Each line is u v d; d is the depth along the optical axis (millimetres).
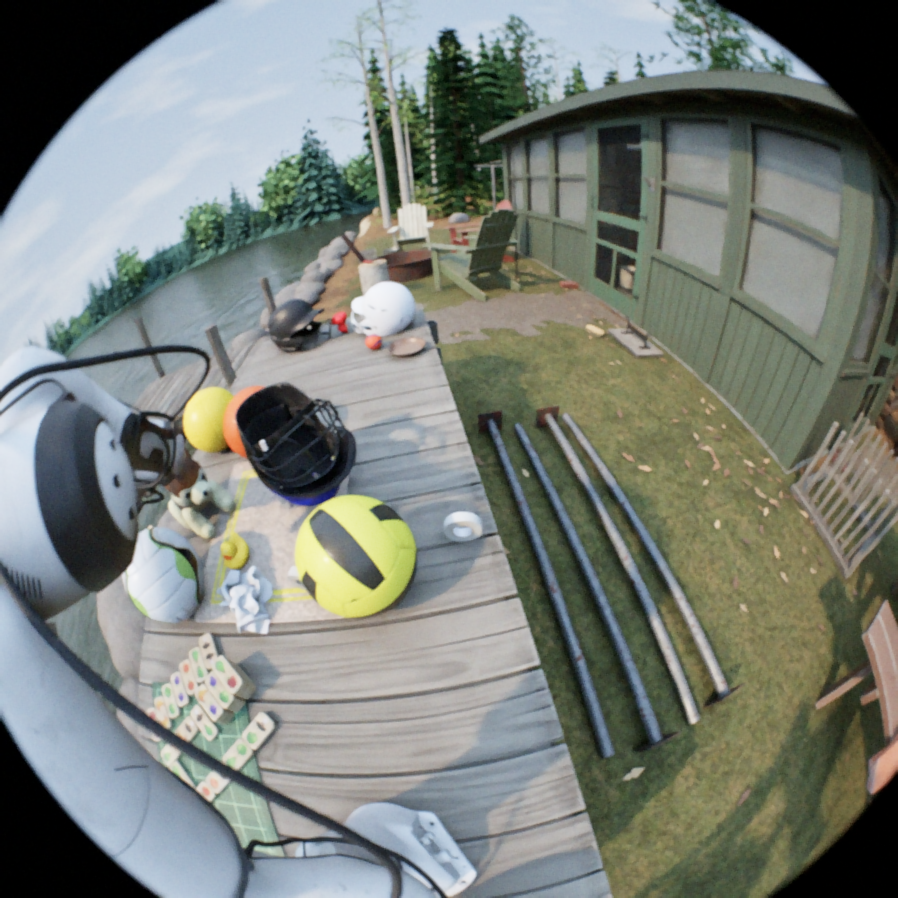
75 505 76
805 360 1133
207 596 606
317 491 648
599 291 3118
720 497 1363
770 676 746
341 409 1062
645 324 2588
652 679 880
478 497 783
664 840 435
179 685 437
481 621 584
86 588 84
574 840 278
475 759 408
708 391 1972
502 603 606
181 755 328
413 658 540
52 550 64
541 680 498
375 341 1294
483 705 475
